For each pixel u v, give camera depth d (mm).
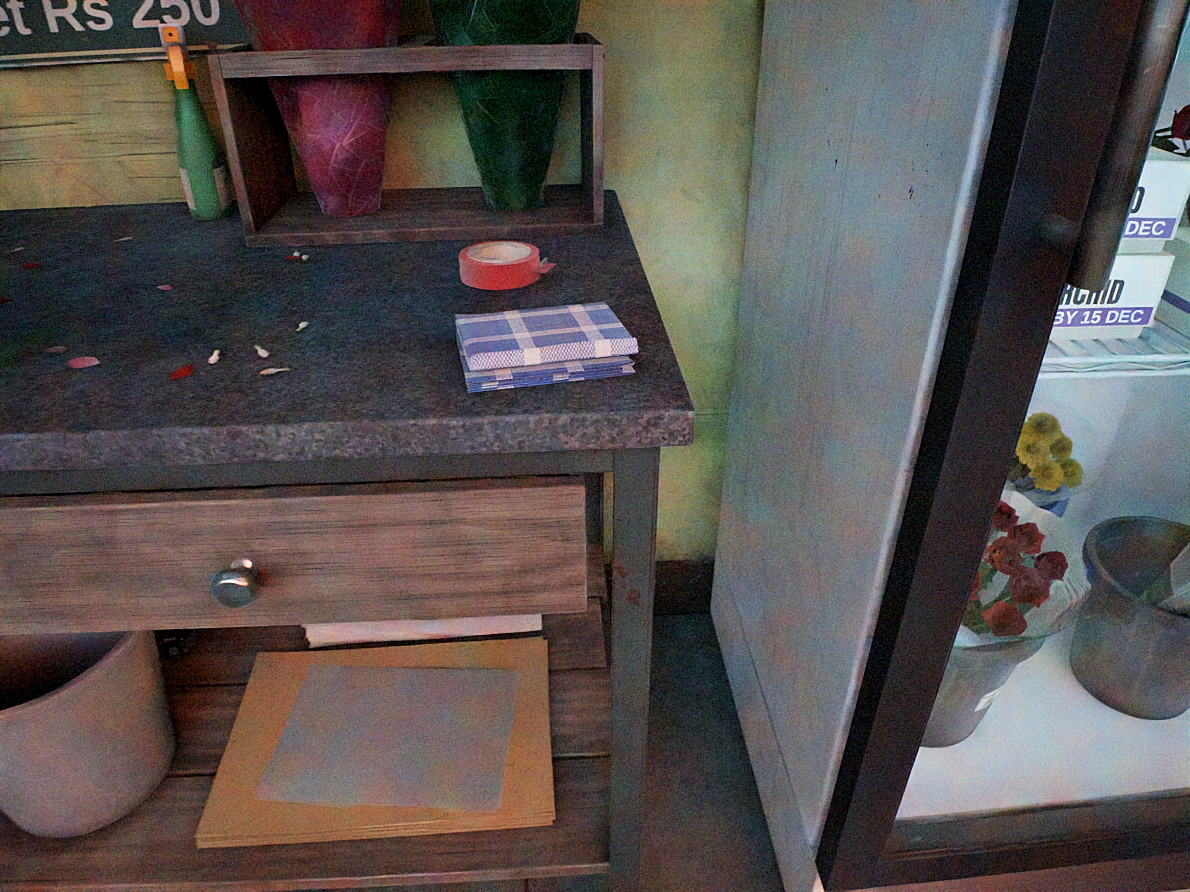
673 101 1048
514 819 911
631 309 707
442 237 887
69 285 774
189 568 600
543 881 1066
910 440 623
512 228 889
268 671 1094
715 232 1144
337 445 540
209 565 599
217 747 1002
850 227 722
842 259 746
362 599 627
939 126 548
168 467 569
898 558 647
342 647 1156
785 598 979
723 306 1204
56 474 565
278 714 1031
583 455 589
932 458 582
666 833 1128
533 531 604
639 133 1066
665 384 580
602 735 1024
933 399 577
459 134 1050
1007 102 464
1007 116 465
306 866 866
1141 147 397
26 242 907
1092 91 439
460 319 629
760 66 992
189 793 943
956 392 543
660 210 1122
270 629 1187
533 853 883
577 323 622
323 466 578
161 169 1042
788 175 900
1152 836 858
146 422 533
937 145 553
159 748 933
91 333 667
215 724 1033
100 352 633
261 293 747
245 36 957
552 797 927
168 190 1057
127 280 784
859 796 767
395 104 1024
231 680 1099
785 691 991
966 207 527
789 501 948
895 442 646
